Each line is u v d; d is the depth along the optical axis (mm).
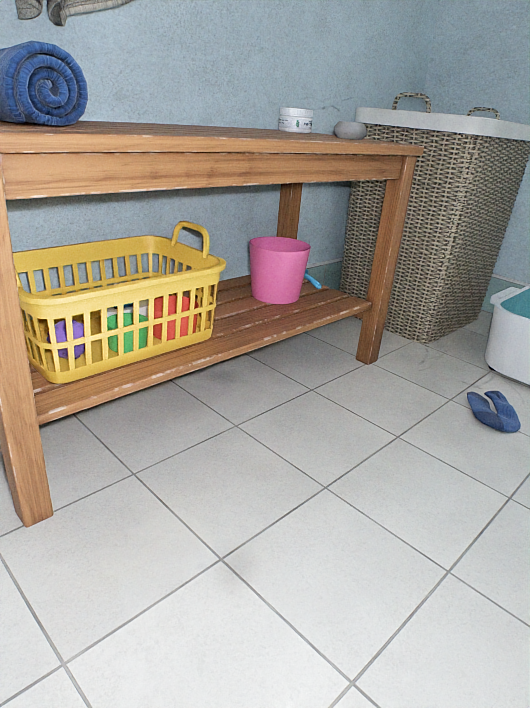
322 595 554
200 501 674
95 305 620
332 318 948
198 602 534
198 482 708
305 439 823
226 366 1033
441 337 1263
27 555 568
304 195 1249
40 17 698
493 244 1263
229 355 779
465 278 1215
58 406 599
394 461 788
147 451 762
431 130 1040
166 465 736
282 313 936
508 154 1109
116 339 711
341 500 698
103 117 822
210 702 440
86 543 592
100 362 667
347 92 1219
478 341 1264
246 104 1019
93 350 731
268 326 874
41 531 602
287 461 767
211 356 753
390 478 749
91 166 503
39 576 544
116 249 836
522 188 1325
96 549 586
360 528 652
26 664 455
